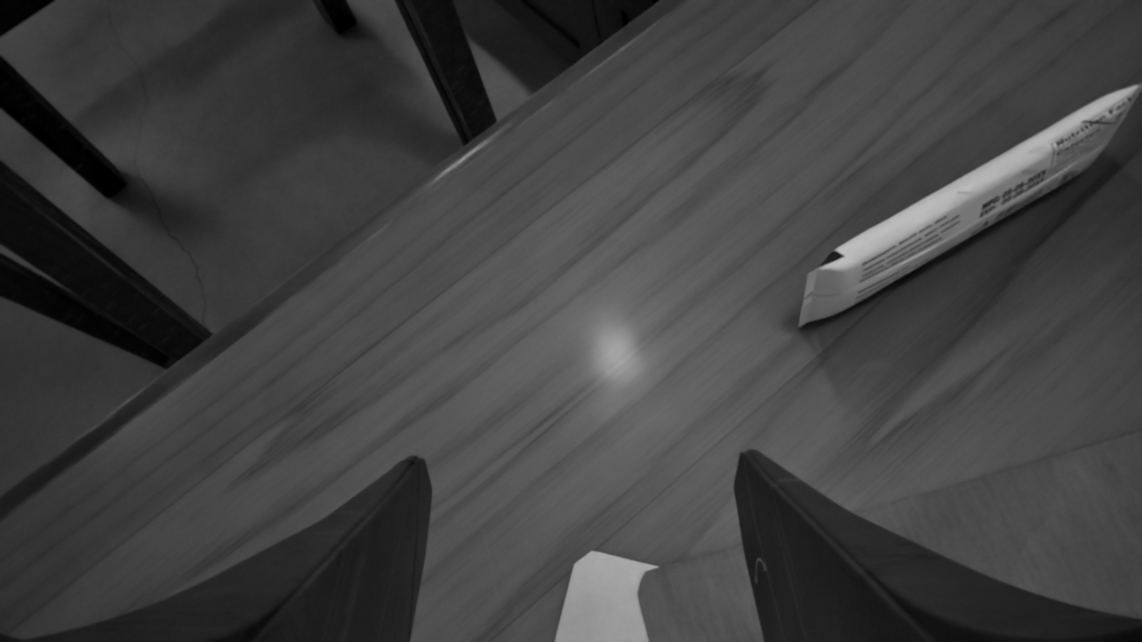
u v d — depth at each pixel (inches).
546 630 11.88
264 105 59.09
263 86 59.96
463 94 44.19
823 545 4.02
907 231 11.84
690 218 14.44
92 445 14.52
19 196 32.43
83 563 13.57
